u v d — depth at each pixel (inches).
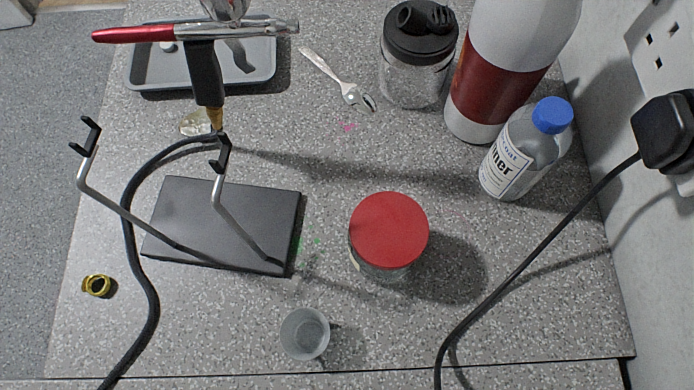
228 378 14.78
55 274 51.93
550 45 12.28
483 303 15.50
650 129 10.61
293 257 16.45
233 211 16.76
